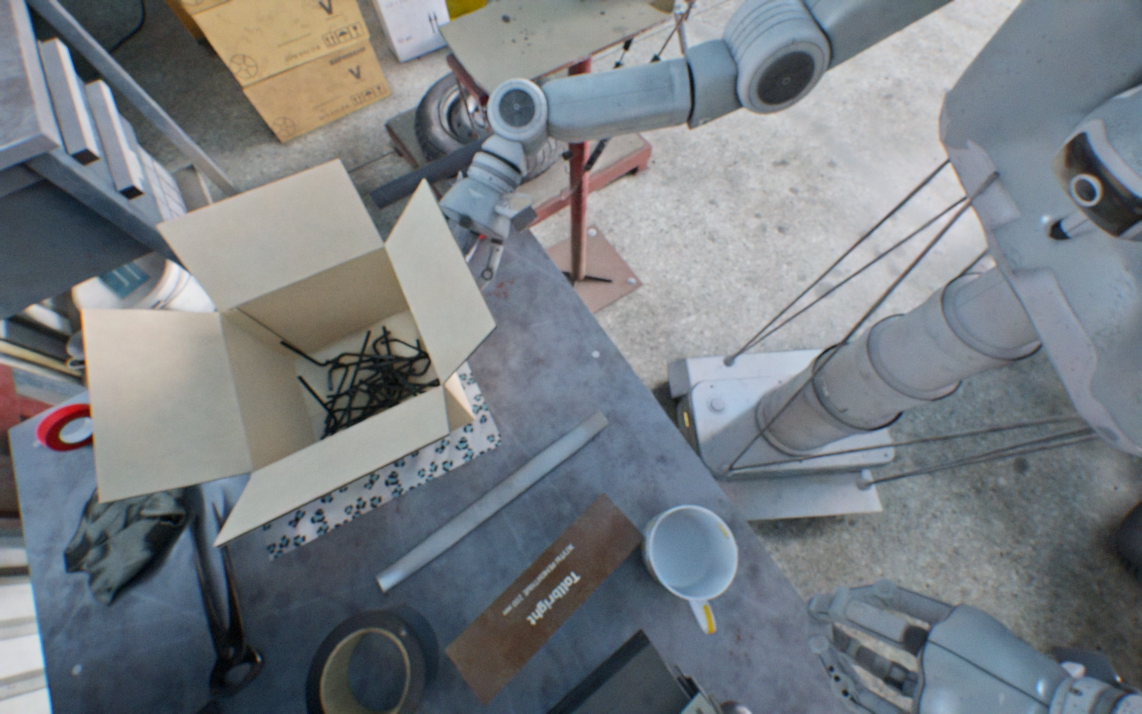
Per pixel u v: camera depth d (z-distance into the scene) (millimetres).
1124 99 315
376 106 1892
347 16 1602
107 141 919
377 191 589
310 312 530
